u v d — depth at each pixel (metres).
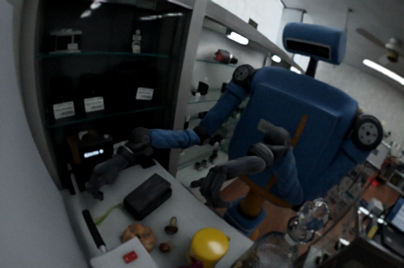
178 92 0.761
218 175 0.291
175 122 0.836
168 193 0.492
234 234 0.424
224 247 0.295
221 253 0.281
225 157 1.884
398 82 1.784
